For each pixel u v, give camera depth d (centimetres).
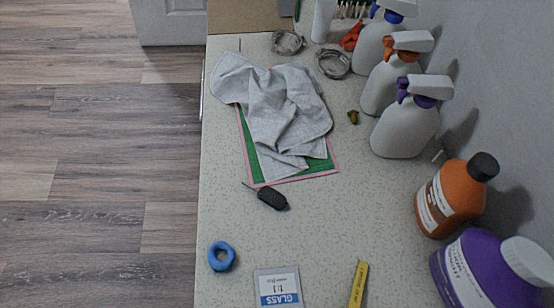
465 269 56.7
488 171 55.0
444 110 81.9
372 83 80.5
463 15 74.9
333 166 78.9
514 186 61.5
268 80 89.7
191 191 161.8
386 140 75.4
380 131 75.9
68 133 179.1
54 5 234.7
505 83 62.8
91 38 217.3
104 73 201.6
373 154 80.8
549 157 55.0
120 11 231.1
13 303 137.6
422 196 70.0
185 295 136.9
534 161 57.4
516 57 60.3
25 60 207.2
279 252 68.6
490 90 66.6
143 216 155.0
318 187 76.4
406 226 71.2
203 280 65.7
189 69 202.9
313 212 73.2
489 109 66.9
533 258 48.8
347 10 108.4
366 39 85.7
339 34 102.6
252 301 63.7
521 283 50.5
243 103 85.9
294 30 103.4
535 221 58.6
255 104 84.5
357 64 91.7
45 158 170.9
